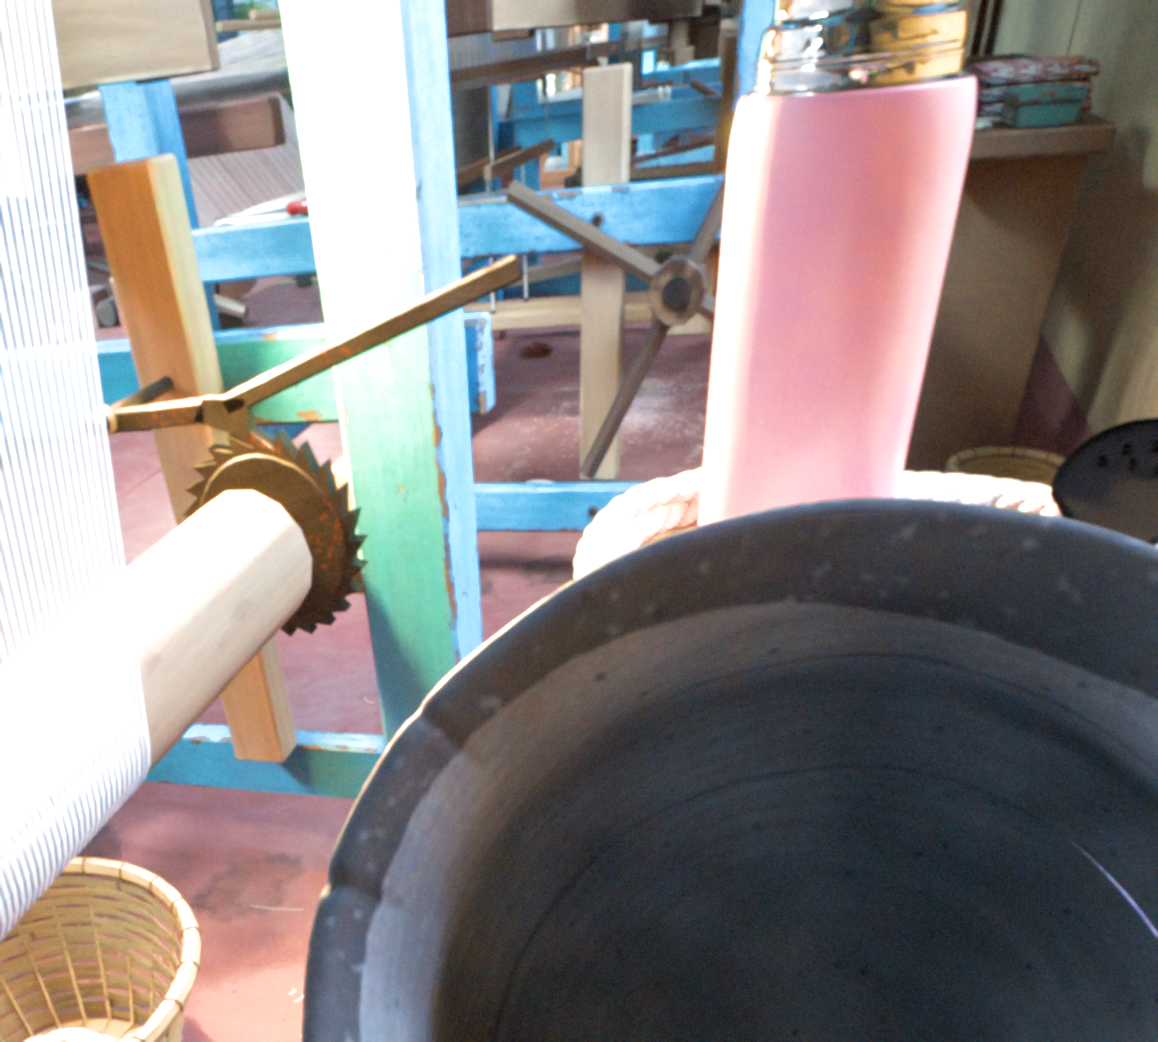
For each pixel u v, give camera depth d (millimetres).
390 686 914
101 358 862
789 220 269
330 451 2482
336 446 2508
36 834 501
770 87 260
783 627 112
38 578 439
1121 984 145
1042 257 1562
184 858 1262
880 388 294
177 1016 864
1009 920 158
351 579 795
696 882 178
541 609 108
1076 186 1488
